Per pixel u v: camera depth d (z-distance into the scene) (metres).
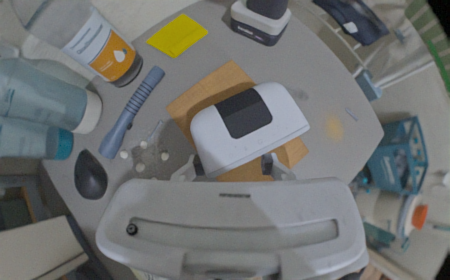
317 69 0.192
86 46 0.114
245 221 0.084
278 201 0.092
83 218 0.221
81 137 0.233
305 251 0.061
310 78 0.193
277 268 0.058
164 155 0.201
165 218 0.090
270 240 0.073
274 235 0.075
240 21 0.181
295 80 0.195
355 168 0.174
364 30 0.174
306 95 0.192
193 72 0.214
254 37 0.197
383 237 0.586
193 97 0.205
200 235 0.081
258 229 0.080
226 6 0.220
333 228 0.068
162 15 0.224
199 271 0.072
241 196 0.099
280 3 0.125
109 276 0.197
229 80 0.202
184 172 0.138
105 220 0.080
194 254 0.063
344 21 0.197
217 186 0.109
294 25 0.202
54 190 0.239
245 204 0.094
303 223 0.077
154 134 0.213
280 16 0.147
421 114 0.254
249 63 0.205
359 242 0.052
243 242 0.075
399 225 0.329
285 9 0.140
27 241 0.082
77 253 0.172
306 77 0.194
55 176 0.240
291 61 0.198
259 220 0.083
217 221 0.086
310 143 0.187
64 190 0.233
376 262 0.507
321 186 0.094
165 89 0.217
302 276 0.050
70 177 0.231
